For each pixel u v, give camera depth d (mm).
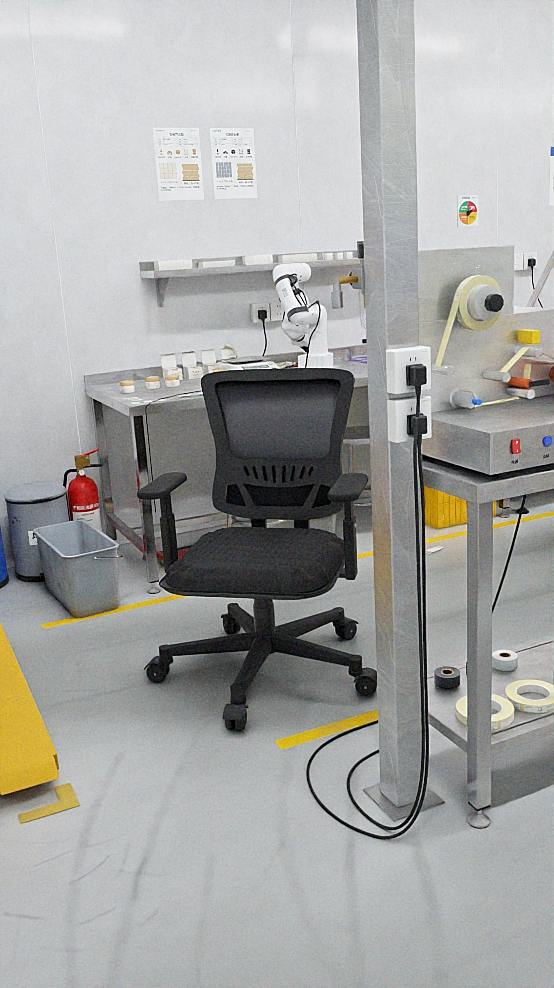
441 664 2741
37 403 3793
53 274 3707
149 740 2402
